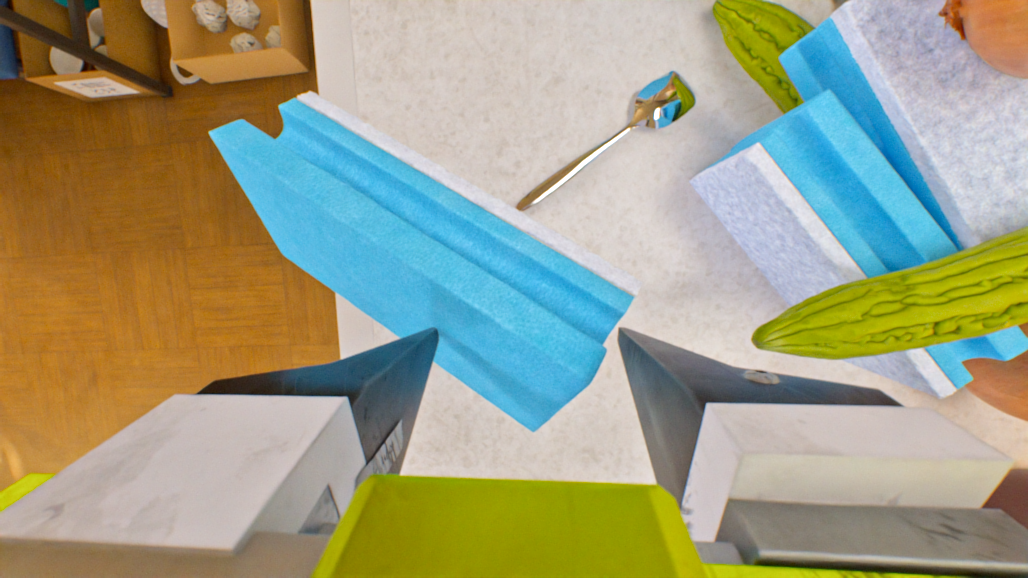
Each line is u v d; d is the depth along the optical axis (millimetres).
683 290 241
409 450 269
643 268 242
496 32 235
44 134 1042
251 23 930
